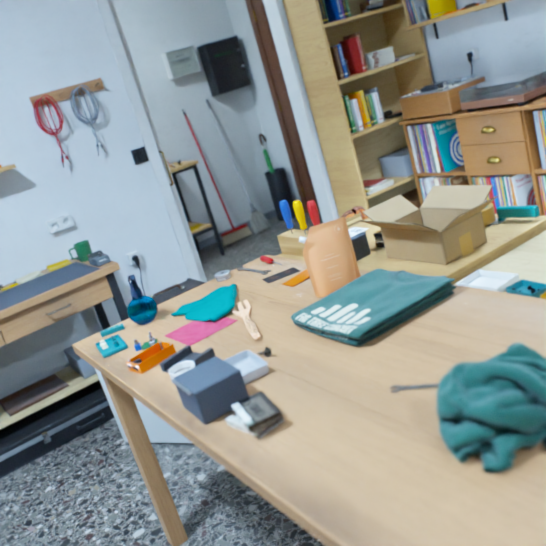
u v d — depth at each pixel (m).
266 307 1.860
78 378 3.351
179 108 5.952
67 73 3.453
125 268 3.730
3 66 3.287
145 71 5.750
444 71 4.313
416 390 1.211
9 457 3.031
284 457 1.129
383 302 1.561
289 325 1.685
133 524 2.400
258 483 1.082
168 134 5.922
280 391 1.360
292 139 6.066
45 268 3.496
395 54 4.528
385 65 4.173
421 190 4.327
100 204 3.617
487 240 1.920
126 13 5.610
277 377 1.425
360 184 4.143
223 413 1.330
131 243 3.734
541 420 0.947
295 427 1.210
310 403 1.278
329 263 1.772
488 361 1.015
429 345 1.364
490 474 0.940
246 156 6.366
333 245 1.767
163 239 3.834
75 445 3.124
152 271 3.818
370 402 1.218
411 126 4.178
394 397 1.210
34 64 3.363
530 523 0.833
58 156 3.473
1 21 3.261
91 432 3.206
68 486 2.786
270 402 1.328
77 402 3.275
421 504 0.922
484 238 1.890
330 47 4.046
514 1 3.713
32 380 3.520
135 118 3.672
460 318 1.441
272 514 2.228
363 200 4.181
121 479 2.717
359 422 1.165
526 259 1.754
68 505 2.646
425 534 0.866
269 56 5.853
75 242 3.566
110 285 3.141
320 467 1.072
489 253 1.831
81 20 3.463
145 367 1.663
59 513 2.609
